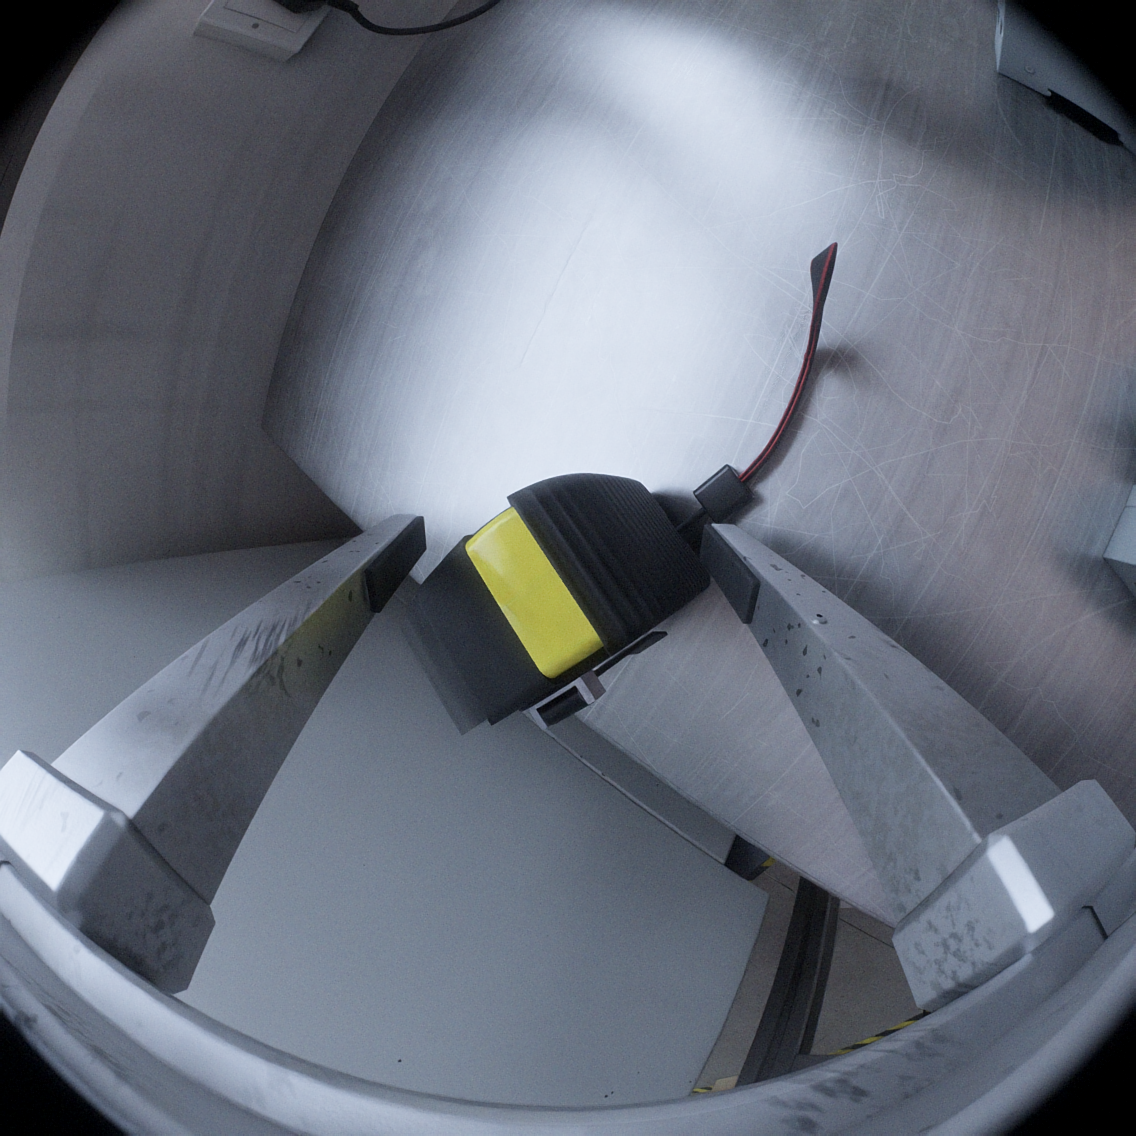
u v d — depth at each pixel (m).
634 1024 0.127
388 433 0.207
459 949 0.141
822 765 0.120
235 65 0.107
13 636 0.120
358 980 0.110
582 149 0.134
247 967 0.091
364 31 0.147
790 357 0.113
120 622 0.187
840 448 0.110
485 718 0.094
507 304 0.162
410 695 0.269
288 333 0.265
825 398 0.110
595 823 0.235
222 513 0.326
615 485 0.108
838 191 0.092
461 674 0.095
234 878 0.121
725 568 0.090
